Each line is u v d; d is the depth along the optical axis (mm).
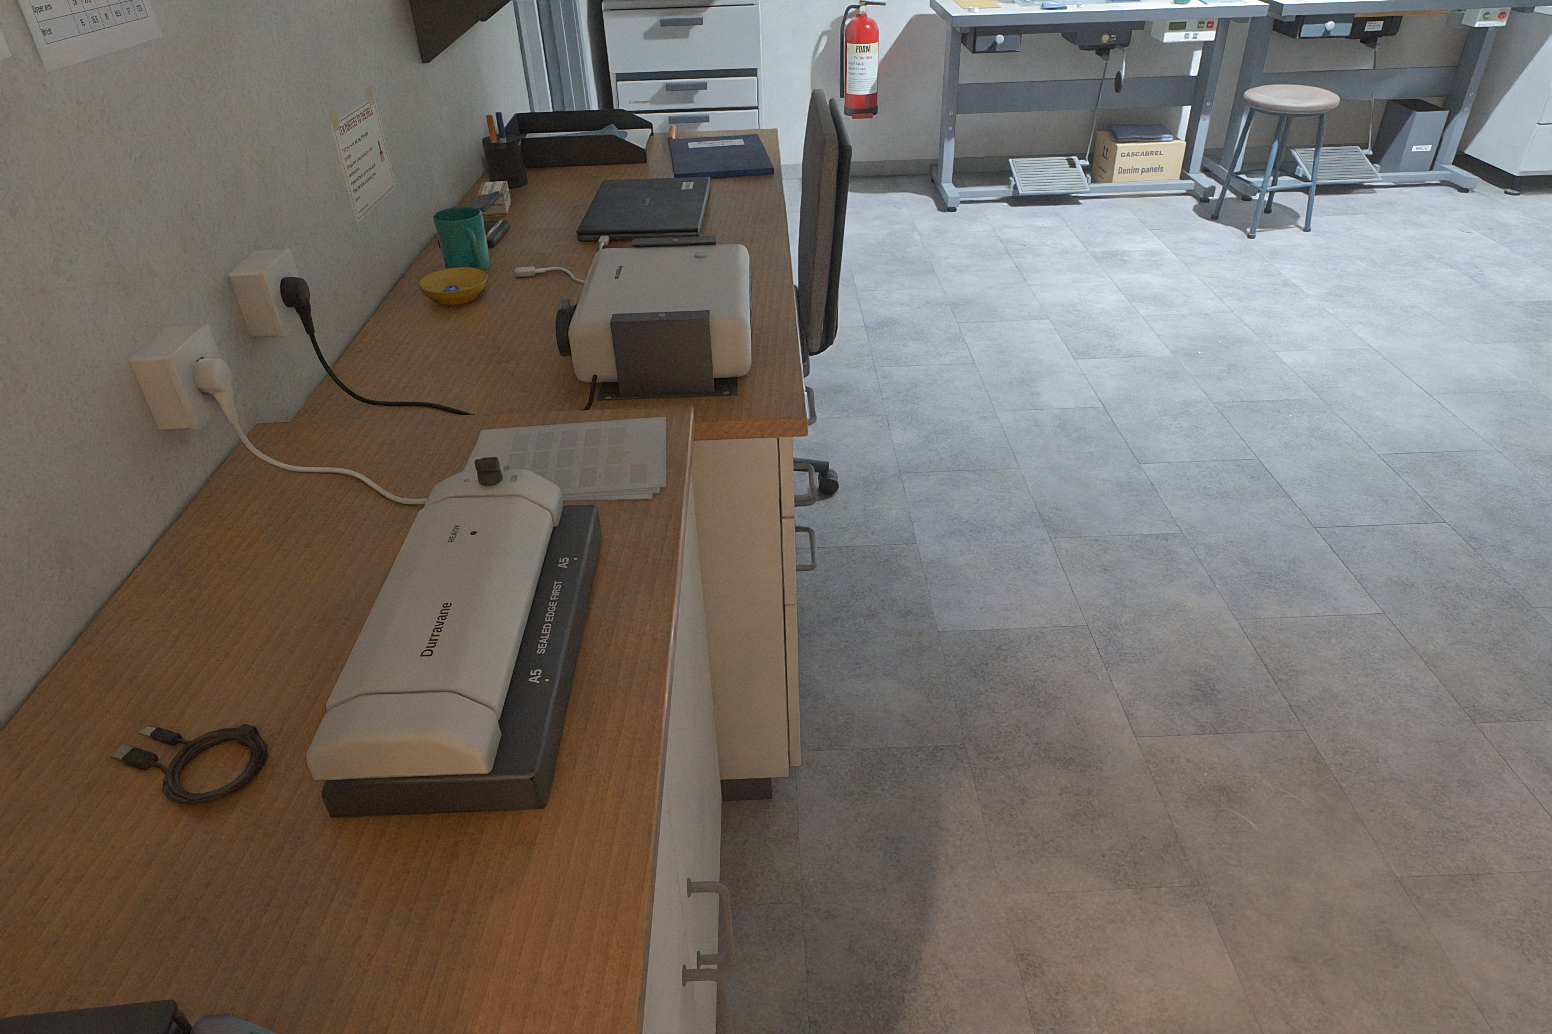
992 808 1662
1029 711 1842
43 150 878
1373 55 4468
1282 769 1713
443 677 707
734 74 3871
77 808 725
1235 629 2011
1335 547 2226
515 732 717
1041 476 2502
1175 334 3167
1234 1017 1362
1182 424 2696
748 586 1423
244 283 1179
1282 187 3791
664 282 1378
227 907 654
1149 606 2077
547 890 658
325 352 1422
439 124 1972
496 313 1566
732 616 1454
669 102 3902
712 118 3940
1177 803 1660
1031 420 2738
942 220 4146
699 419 1264
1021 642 1997
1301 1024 1351
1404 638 1975
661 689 810
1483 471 2464
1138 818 1637
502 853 683
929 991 1404
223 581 946
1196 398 2815
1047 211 4203
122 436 969
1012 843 1604
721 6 3777
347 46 1541
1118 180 4357
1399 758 1726
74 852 694
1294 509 2352
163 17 1064
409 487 1075
